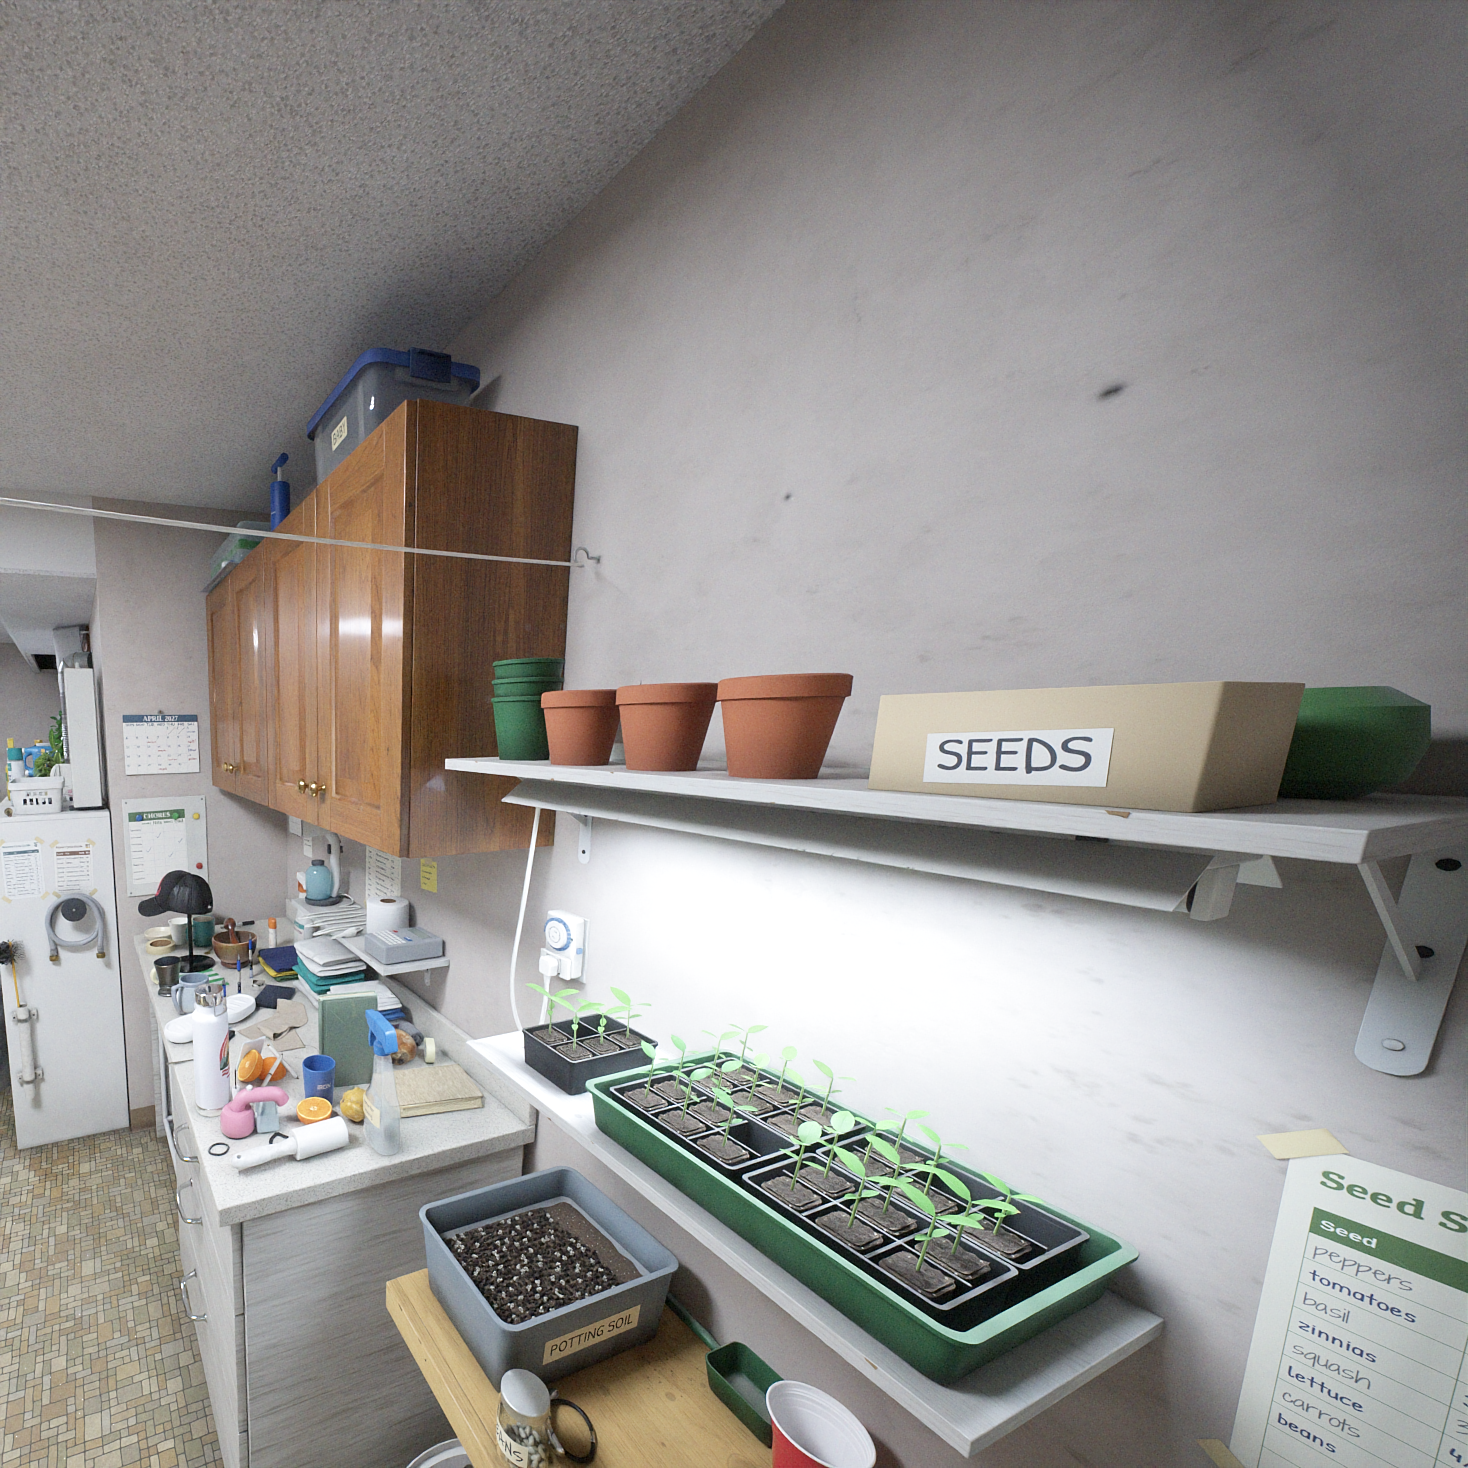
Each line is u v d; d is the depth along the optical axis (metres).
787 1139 0.667
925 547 0.634
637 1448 0.789
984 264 0.581
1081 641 0.541
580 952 1.086
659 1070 0.811
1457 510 0.392
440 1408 1.300
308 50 0.760
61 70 0.779
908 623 0.651
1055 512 0.550
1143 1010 0.523
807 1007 0.768
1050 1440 0.593
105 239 1.049
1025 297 0.558
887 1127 0.616
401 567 0.984
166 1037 1.597
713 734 0.856
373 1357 1.219
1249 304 0.455
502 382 1.204
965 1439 0.439
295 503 2.279
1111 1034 0.540
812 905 0.755
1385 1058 0.425
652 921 0.969
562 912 1.125
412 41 0.752
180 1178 1.741
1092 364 0.525
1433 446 0.398
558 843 1.147
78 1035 2.523
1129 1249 0.525
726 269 0.798
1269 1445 0.480
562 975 1.101
